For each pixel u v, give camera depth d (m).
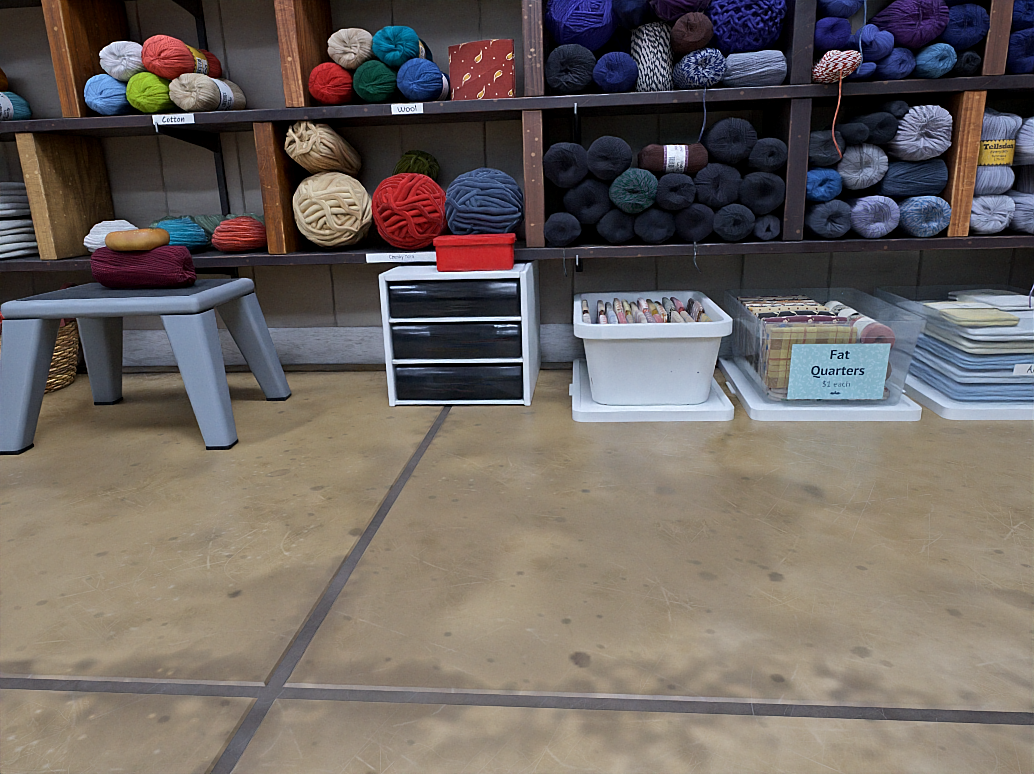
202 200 1.731
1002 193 1.433
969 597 0.732
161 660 0.677
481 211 1.432
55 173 1.554
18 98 1.623
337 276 1.750
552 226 1.429
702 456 1.125
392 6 1.579
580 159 1.392
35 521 0.978
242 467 1.145
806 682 0.618
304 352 1.795
